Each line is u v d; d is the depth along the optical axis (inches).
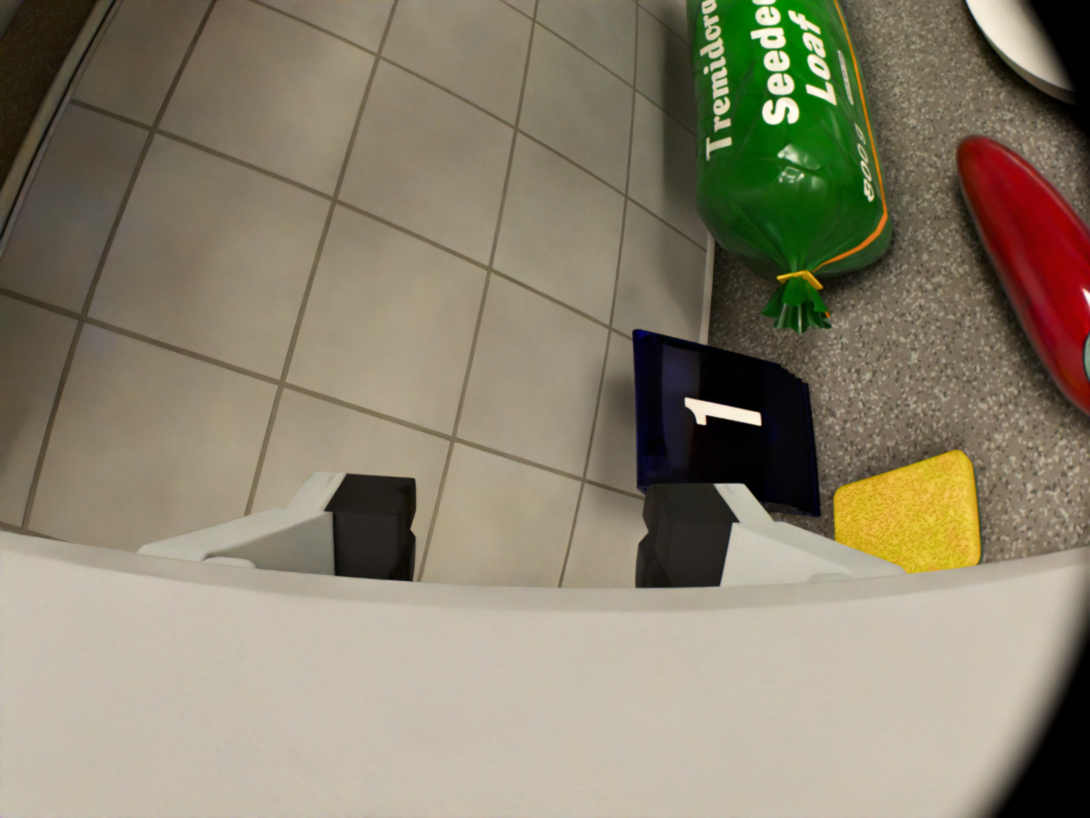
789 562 2.67
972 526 9.27
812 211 12.43
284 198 13.78
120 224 12.35
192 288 12.88
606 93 18.21
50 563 2.07
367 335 14.36
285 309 13.64
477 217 15.77
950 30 11.71
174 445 12.54
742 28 13.80
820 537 2.72
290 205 13.83
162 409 12.50
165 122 12.81
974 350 10.89
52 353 11.69
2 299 11.34
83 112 12.10
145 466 12.29
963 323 11.28
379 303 14.52
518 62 16.82
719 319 18.75
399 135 15.05
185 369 12.73
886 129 14.01
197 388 12.80
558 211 16.88
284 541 3.19
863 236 12.70
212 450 12.84
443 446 14.94
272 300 13.54
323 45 14.40
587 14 18.32
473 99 16.04
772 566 2.77
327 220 14.15
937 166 12.35
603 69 18.29
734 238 14.46
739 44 13.84
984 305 10.76
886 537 11.13
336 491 3.70
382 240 14.66
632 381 17.57
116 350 12.20
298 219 13.88
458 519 14.99
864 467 13.14
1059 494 8.04
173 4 12.96
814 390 15.10
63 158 11.91
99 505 11.87
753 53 13.43
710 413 13.85
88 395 11.93
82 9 12.44
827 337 15.07
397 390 14.56
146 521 12.21
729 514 3.15
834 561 2.43
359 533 3.44
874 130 13.74
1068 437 8.10
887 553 10.99
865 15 14.74
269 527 3.19
